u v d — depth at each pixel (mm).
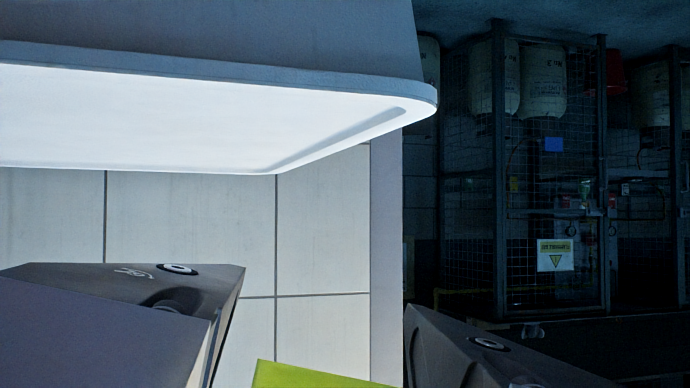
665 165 4260
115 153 503
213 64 228
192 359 66
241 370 693
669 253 4238
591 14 2977
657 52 3629
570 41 3412
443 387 103
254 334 700
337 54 253
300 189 728
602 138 3246
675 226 3423
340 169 748
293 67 245
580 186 3509
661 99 3670
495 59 3013
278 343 710
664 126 3702
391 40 264
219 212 691
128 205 656
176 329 70
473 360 93
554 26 3156
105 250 645
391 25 265
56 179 631
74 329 66
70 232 634
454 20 3064
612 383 101
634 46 3507
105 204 647
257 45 241
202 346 70
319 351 728
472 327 128
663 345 4182
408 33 272
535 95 3355
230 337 690
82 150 483
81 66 212
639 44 3469
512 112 3302
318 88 242
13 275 79
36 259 621
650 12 2950
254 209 706
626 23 3109
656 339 4161
